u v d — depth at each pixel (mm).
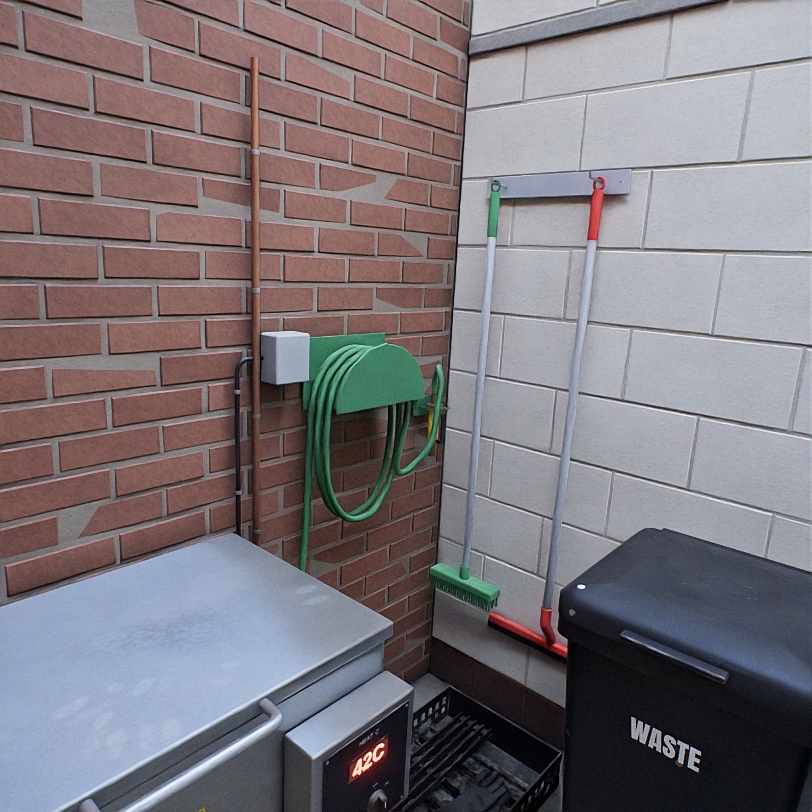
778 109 1373
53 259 1140
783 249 1402
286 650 1065
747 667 1031
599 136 1644
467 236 1965
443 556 2219
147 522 1380
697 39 1460
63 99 1104
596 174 1648
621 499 1740
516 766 1907
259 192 1432
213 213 1360
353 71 1570
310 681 1026
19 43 1045
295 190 1507
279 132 1444
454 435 2109
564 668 1940
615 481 1744
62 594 1201
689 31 1469
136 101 1197
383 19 1611
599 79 1626
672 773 1172
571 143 1698
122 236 1223
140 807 762
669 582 1260
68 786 775
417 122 1771
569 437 1753
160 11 1200
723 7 1416
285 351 1477
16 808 741
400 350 1647
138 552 1373
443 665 2289
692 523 1618
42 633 1077
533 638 1968
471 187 1931
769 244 1419
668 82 1517
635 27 1548
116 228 1212
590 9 1619
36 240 1117
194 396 1404
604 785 1282
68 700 921
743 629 1104
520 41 1744
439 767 1802
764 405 1469
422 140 1795
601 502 1781
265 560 1376
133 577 1277
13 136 1062
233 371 1468
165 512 1408
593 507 1800
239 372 1455
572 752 1319
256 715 951
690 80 1483
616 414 1717
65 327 1177
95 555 1303
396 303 1844
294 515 1696
